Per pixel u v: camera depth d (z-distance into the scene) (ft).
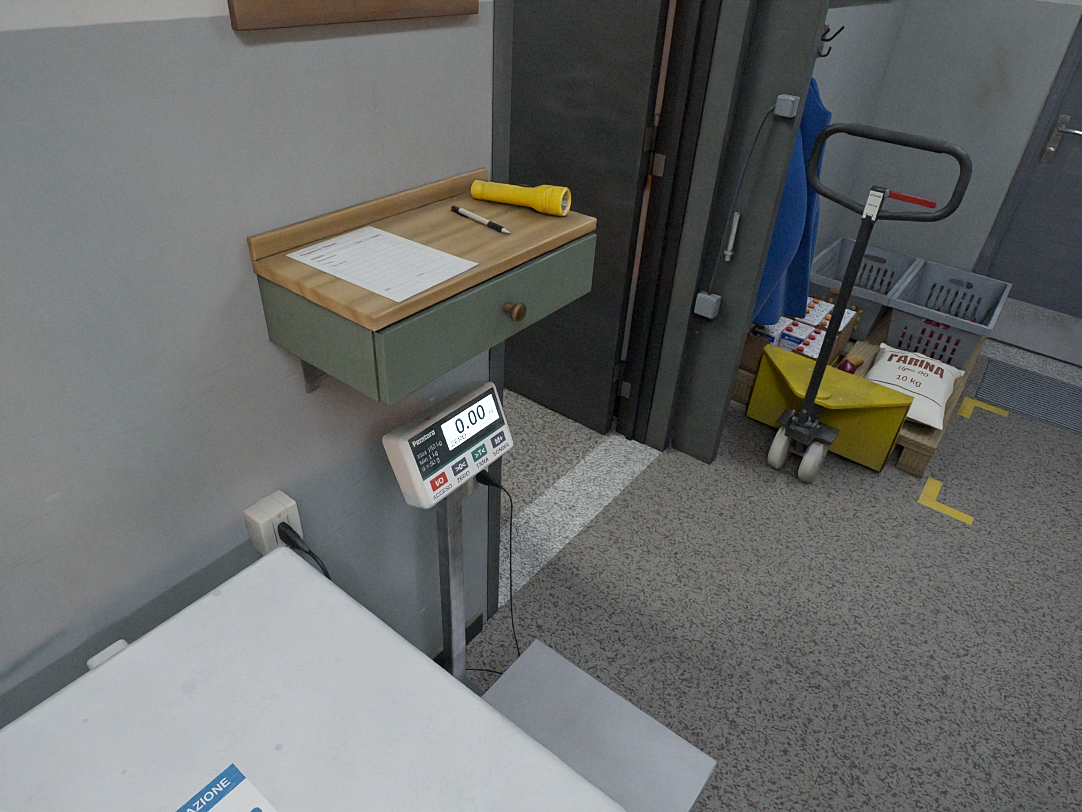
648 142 6.659
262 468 3.425
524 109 7.240
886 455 8.035
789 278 7.961
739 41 5.839
